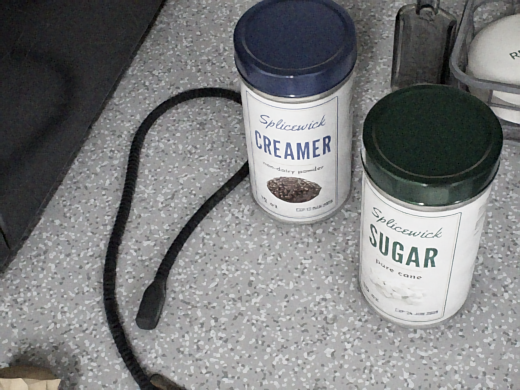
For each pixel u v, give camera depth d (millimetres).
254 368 604
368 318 622
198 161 720
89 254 670
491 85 655
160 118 751
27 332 633
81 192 707
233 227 677
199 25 819
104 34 722
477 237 563
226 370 604
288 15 593
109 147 735
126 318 634
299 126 593
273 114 589
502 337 607
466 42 783
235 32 585
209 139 733
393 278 579
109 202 699
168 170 716
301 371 600
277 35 582
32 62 627
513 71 683
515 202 675
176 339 621
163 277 642
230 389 596
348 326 619
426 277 568
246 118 620
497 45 701
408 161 510
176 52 799
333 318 624
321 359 605
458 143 516
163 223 684
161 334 624
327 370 600
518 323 613
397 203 519
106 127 749
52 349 623
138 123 749
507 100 677
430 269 561
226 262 658
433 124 526
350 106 613
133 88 775
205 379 601
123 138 740
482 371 593
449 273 569
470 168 504
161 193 702
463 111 531
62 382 607
